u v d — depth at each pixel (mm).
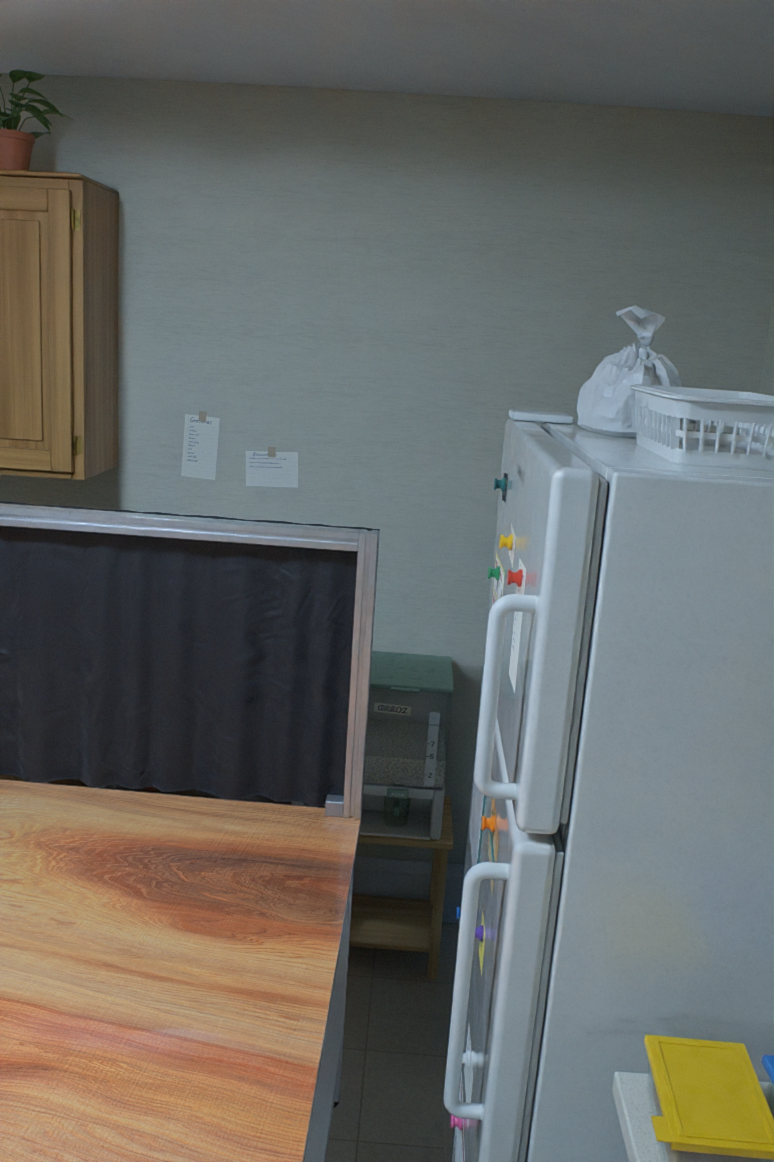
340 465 2818
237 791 2221
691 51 2047
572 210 2625
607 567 1177
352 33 2085
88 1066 1395
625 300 2675
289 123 2602
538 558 1238
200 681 2188
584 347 2710
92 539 2107
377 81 2474
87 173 2654
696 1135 1071
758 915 1280
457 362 2735
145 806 2164
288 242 2676
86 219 2429
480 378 2742
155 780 2252
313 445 2808
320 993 1587
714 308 2670
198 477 2843
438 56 2217
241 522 2049
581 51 2104
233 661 2150
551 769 1243
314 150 2616
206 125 2612
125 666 2181
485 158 2603
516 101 2566
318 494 2841
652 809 1250
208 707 2202
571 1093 1360
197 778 2251
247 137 2615
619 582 1181
